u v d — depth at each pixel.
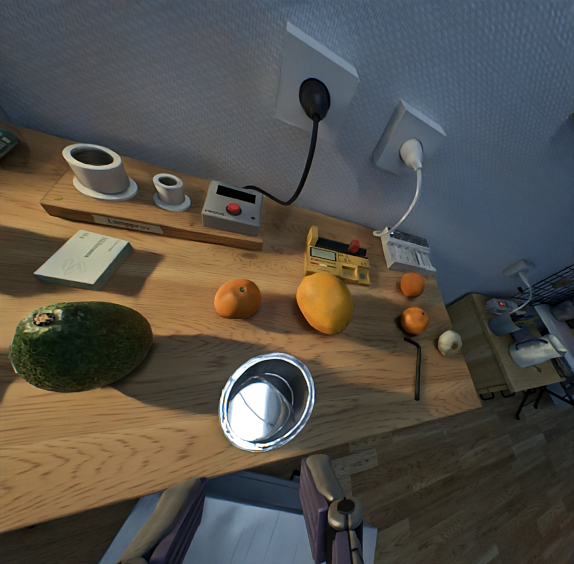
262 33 0.245
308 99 0.251
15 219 0.222
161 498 0.076
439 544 0.978
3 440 0.158
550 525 1.301
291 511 0.350
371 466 1.004
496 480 1.280
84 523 0.599
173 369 0.222
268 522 0.330
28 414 0.168
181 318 0.247
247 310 0.253
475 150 0.406
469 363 0.939
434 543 0.970
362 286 0.406
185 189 0.307
